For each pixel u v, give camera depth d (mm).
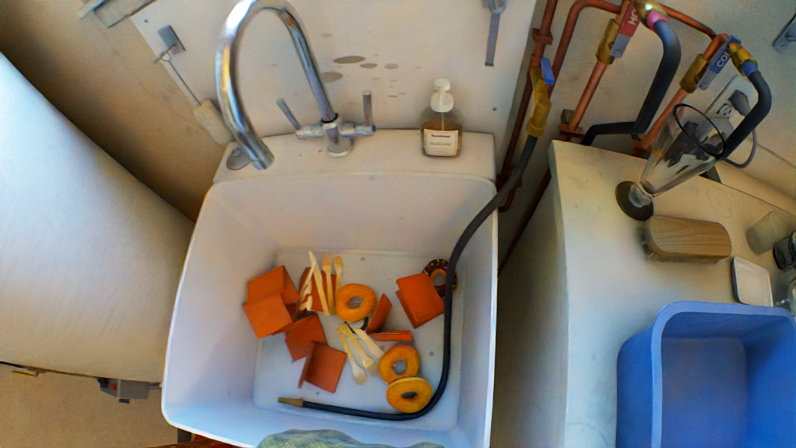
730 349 381
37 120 183
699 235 381
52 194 246
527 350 690
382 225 709
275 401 749
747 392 358
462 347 770
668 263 419
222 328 631
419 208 636
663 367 380
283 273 708
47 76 220
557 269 529
